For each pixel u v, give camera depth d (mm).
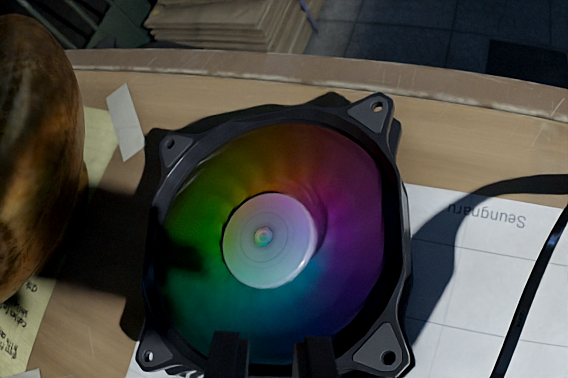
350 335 185
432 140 223
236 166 240
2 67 198
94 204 289
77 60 359
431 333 190
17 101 194
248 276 209
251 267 210
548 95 208
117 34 1463
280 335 214
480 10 1305
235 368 85
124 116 308
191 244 232
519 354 172
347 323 188
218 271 219
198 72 299
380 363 170
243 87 279
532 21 1226
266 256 208
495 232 196
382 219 200
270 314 205
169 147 252
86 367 247
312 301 199
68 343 257
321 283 201
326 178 217
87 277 270
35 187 201
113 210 281
